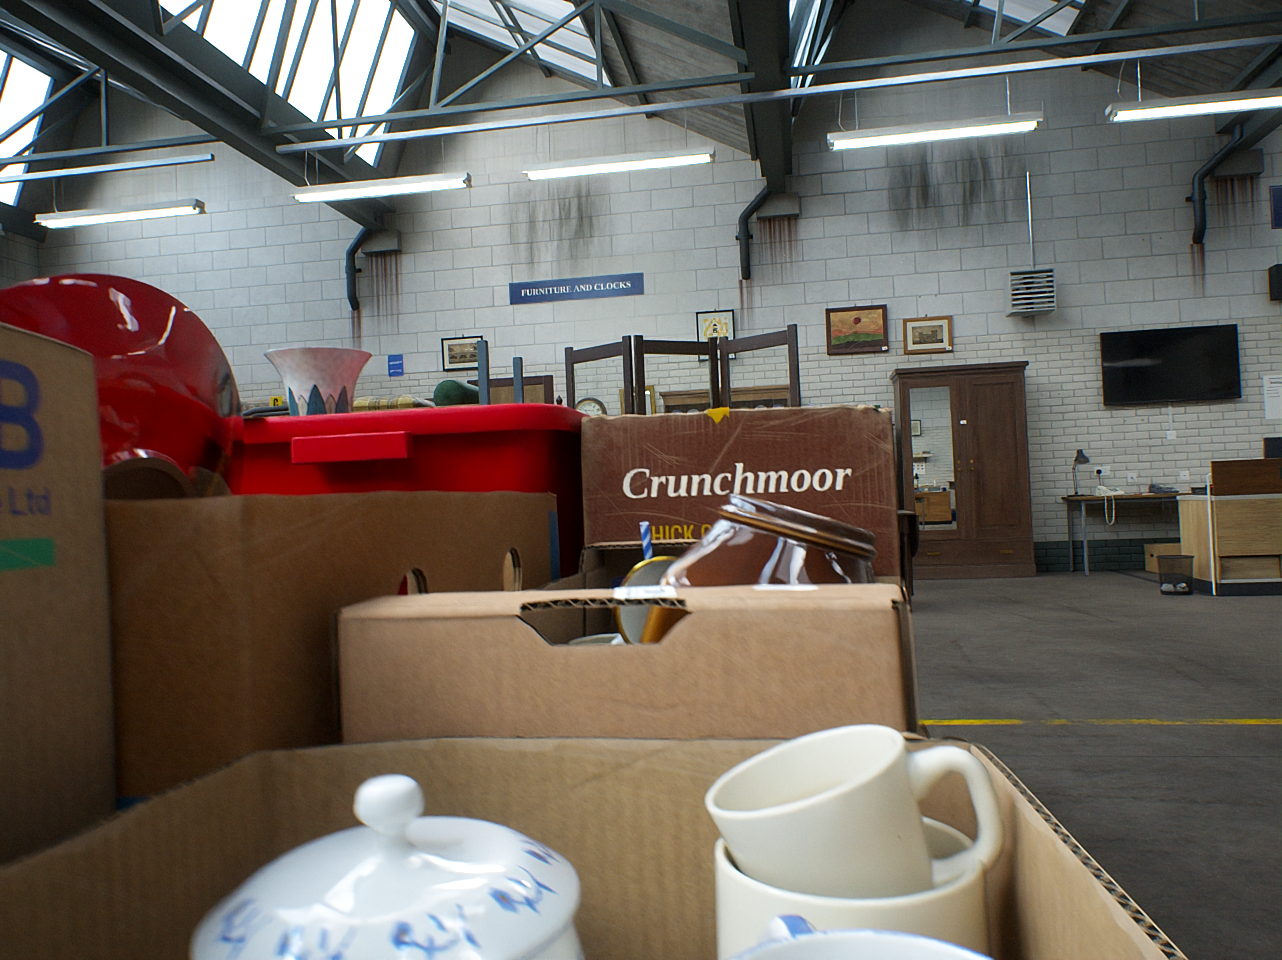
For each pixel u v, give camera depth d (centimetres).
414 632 37.8
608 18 799.1
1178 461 920.9
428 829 26.4
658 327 1008.0
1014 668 457.8
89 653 34.6
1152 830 240.8
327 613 41.8
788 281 986.1
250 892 23.3
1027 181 946.8
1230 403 914.3
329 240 1072.4
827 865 25.7
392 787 24.1
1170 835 237.0
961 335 956.5
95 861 27.2
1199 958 176.1
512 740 35.4
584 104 1025.5
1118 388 923.6
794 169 987.1
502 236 1038.5
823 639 35.0
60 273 1128.8
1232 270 915.7
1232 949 178.9
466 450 87.7
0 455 30.8
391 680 38.0
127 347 61.3
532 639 36.9
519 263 1034.9
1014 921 28.2
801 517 41.7
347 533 43.8
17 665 31.1
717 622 35.6
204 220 1098.7
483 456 87.5
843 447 85.0
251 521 36.7
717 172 1000.3
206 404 69.7
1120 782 279.8
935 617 646.4
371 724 38.1
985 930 26.4
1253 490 689.7
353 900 22.2
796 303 984.4
